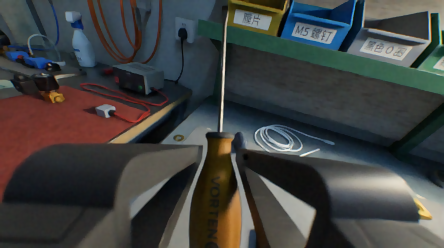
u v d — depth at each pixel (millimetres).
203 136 445
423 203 392
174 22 643
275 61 568
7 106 387
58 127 362
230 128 516
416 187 446
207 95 785
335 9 396
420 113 531
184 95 681
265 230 53
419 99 511
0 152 281
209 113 577
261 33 320
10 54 574
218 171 83
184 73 755
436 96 495
